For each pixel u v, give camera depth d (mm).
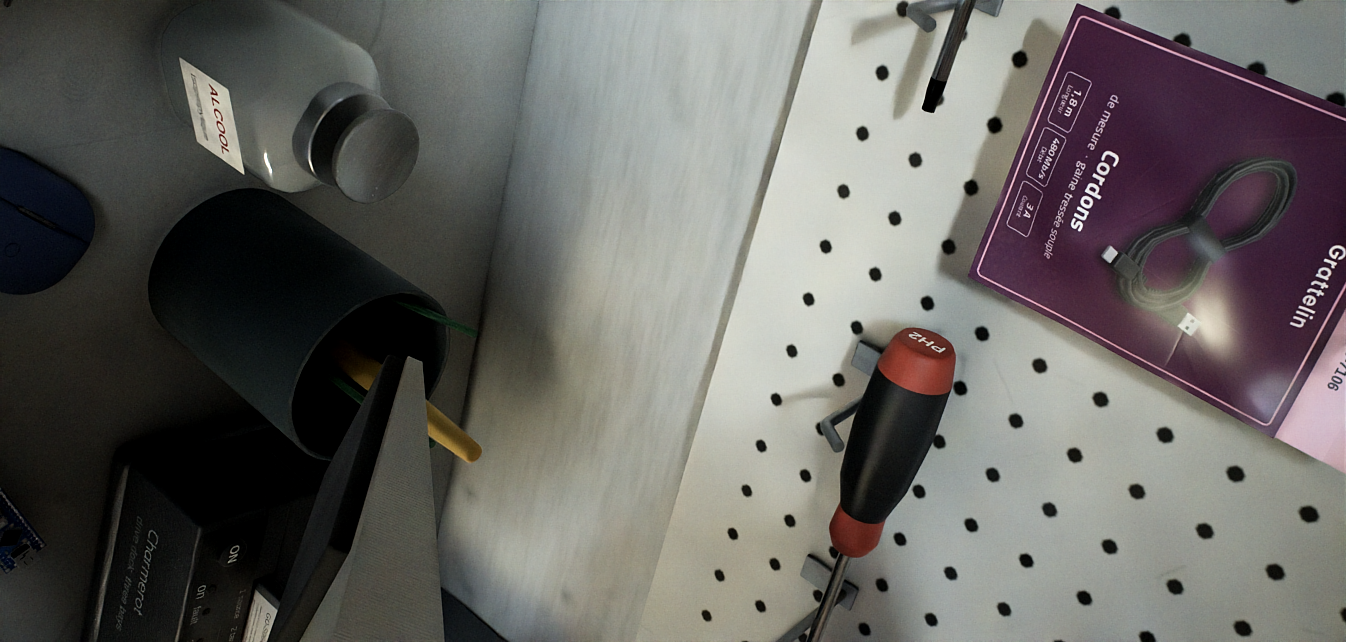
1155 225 427
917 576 573
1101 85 437
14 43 473
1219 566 488
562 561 750
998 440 532
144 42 509
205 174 557
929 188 525
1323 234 405
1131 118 430
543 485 745
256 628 601
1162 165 423
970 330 528
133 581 589
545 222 694
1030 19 483
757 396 605
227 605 587
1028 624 544
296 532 598
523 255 711
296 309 517
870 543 540
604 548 725
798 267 574
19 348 533
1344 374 415
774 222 576
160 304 558
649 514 697
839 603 600
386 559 118
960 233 521
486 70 648
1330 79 428
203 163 554
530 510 757
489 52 644
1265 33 436
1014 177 465
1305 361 420
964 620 563
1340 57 424
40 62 483
